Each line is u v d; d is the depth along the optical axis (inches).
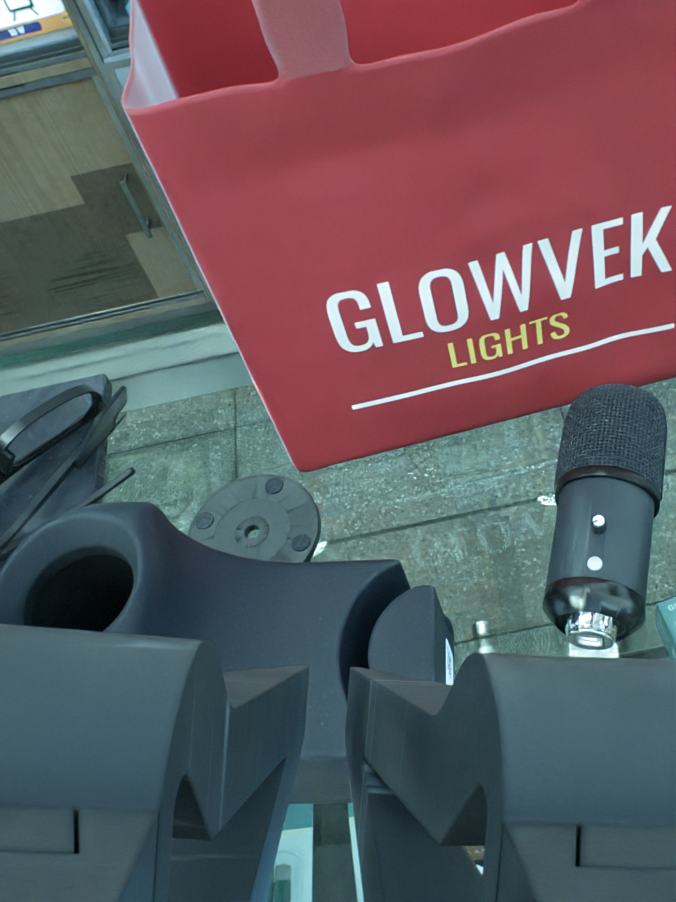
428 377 18.26
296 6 12.01
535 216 15.73
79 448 19.77
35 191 65.44
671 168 15.53
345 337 16.98
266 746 3.96
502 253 16.17
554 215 15.81
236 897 3.84
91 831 2.19
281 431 18.73
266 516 19.28
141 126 13.19
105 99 60.89
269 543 18.89
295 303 16.29
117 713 2.40
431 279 16.25
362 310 16.53
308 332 16.81
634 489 16.61
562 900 2.04
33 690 2.41
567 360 18.73
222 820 3.13
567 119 14.49
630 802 2.48
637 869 2.22
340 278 15.94
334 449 19.49
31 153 63.16
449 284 16.40
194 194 14.21
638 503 16.54
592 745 2.52
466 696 2.86
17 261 69.80
